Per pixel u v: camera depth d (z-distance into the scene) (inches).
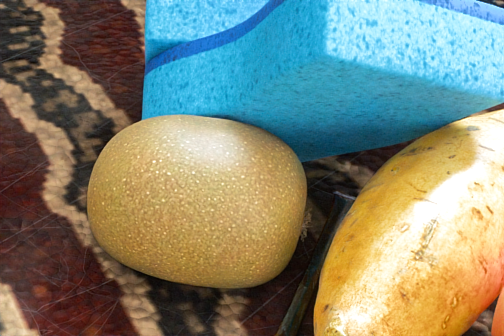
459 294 10.27
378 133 12.40
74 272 12.54
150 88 13.01
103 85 15.71
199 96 12.17
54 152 14.38
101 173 11.61
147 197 11.19
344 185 14.02
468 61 10.63
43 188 13.76
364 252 10.41
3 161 14.18
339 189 13.95
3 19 17.11
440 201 10.47
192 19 12.58
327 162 14.40
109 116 15.09
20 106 15.21
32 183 13.84
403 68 10.23
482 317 12.18
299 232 11.77
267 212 11.07
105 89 15.63
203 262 11.34
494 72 10.79
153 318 11.99
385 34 10.13
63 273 12.52
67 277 12.47
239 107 11.66
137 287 12.38
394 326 10.13
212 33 12.59
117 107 15.27
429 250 10.21
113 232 11.57
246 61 11.46
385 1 10.16
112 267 12.63
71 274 12.51
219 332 11.86
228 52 11.85
